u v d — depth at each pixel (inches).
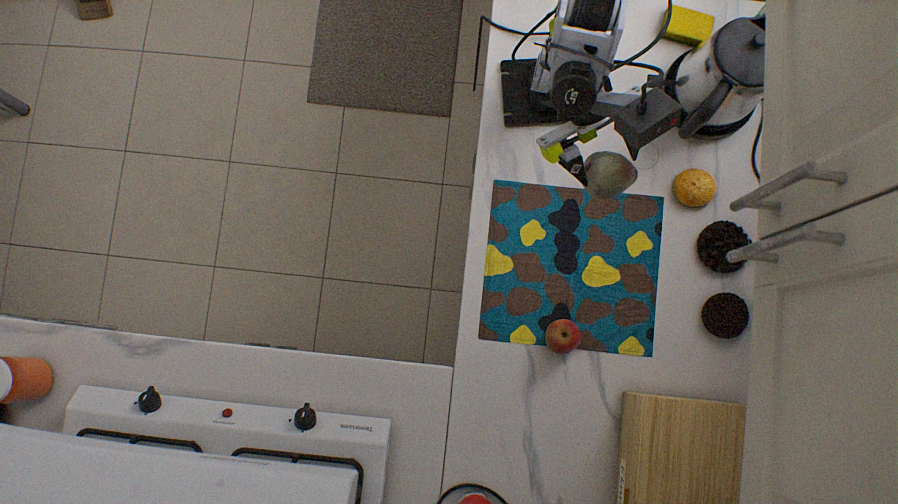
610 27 36.38
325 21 92.49
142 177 90.40
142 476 22.39
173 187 90.23
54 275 88.94
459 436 51.87
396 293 88.63
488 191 54.00
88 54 92.36
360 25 92.42
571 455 51.71
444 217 89.75
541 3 55.75
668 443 46.96
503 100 54.43
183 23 92.80
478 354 52.56
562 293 53.04
